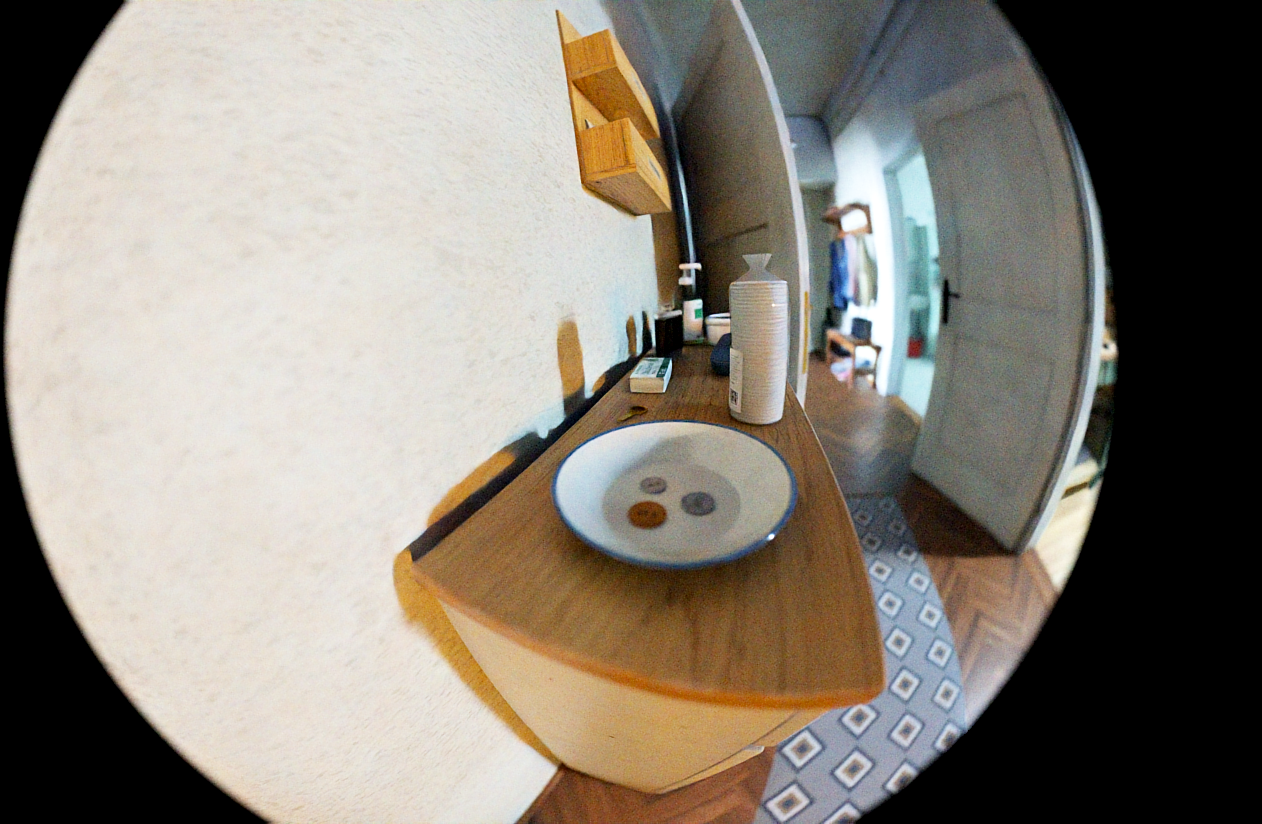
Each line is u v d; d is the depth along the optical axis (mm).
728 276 1119
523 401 299
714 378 429
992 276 503
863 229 2107
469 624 154
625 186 445
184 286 72
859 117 1639
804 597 94
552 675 127
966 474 627
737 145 814
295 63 92
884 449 1339
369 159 153
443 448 211
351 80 128
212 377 86
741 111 717
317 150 122
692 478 207
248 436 100
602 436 246
